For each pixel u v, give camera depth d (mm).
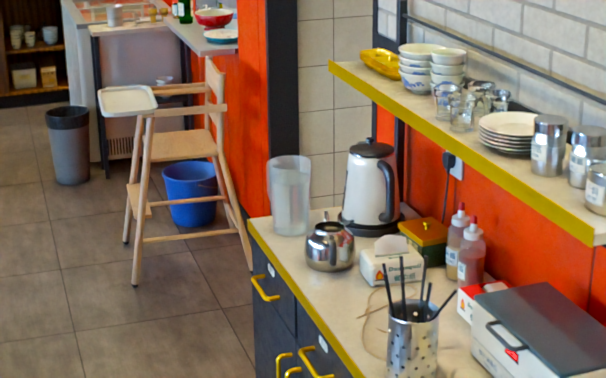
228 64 4577
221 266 4266
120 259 4344
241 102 4424
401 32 2528
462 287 2073
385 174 2384
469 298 2026
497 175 1717
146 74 5419
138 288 4068
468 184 2342
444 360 1901
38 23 7152
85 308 3898
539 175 1701
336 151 4189
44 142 5982
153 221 4760
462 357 1910
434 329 1766
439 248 2292
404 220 2527
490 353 1830
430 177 2551
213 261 4316
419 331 1750
